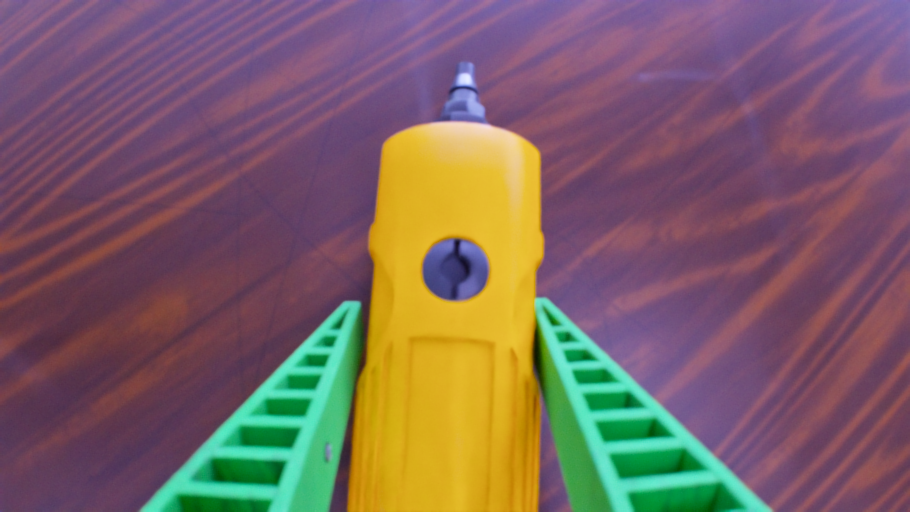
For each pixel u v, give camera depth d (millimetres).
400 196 135
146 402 160
